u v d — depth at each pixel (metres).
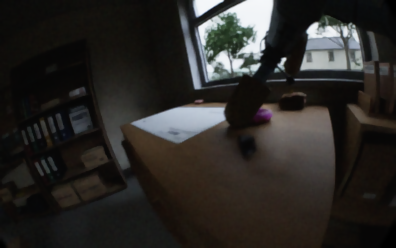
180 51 1.217
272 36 0.211
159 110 1.872
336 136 0.393
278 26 0.152
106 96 1.401
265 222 0.101
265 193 0.143
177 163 0.271
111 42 1.317
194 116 0.644
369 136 0.209
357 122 0.168
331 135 0.197
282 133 0.290
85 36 1.073
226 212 0.132
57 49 0.722
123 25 1.357
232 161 0.239
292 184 0.137
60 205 0.779
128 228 0.798
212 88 1.008
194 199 0.166
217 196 0.163
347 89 0.299
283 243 0.067
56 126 0.854
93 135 1.327
